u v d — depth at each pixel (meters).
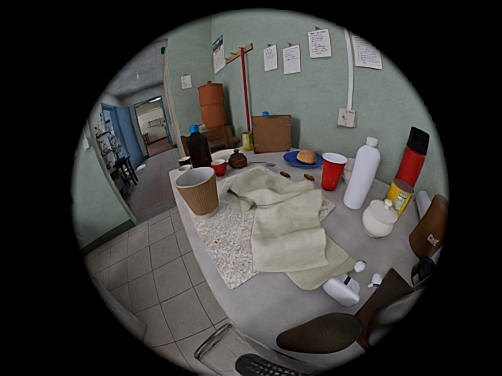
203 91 0.938
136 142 3.288
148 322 0.517
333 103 0.492
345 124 0.472
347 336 0.081
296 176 0.501
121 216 1.153
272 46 0.513
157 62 1.443
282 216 0.320
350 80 0.364
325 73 0.432
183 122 1.231
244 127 1.150
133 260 0.940
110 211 1.029
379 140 0.407
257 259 0.236
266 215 0.320
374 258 0.215
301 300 0.182
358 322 0.095
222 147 1.236
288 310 0.171
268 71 0.656
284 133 0.667
